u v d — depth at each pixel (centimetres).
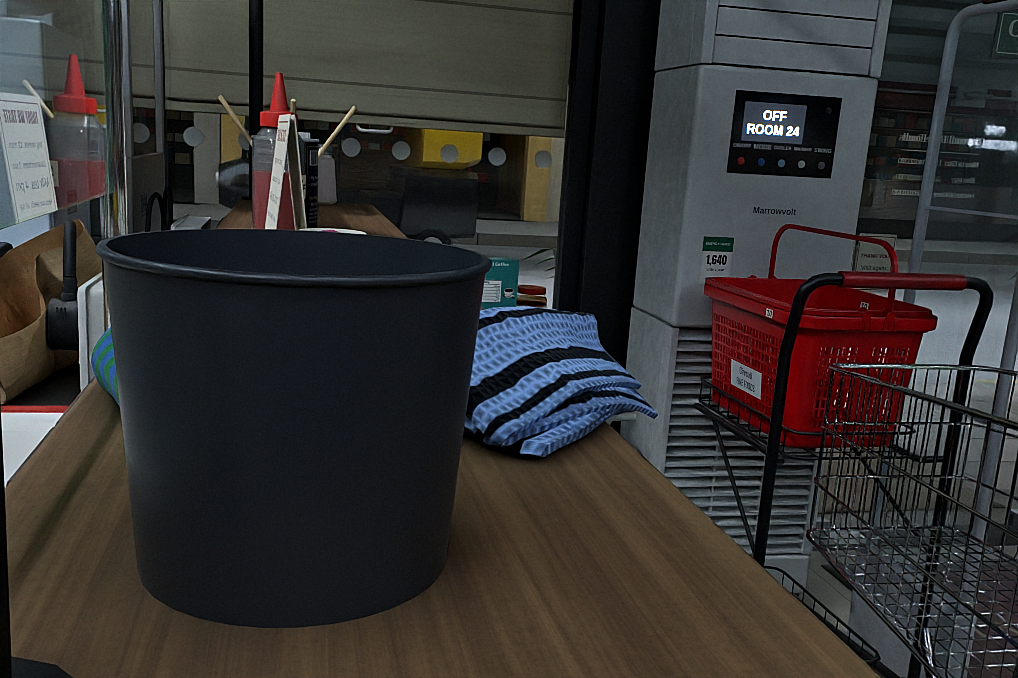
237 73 215.1
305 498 23.8
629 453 40.9
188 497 24.1
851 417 178.3
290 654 23.5
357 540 24.7
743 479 231.6
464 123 228.0
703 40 203.9
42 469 34.8
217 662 23.0
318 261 32.4
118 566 27.6
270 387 22.8
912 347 176.9
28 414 68.9
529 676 23.2
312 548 24.3
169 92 212.5
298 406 23.0
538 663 23.8
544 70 229.3
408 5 219.8
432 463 25.9
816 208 218.3
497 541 31.0
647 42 238.1
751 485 231.1
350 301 22.6
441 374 25.2
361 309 22.8
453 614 26.0
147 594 26.1
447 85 225.7
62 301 78.4
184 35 210.5
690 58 210.4
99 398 44.1
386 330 23.3
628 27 236.3
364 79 221.3
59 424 40.2
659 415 224.1
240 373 22.7
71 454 36.5
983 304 169.4
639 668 23.9
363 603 25.4
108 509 31.6
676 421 223.3
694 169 209.8
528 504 34.3
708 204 212.4
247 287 22.1
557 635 25.3
